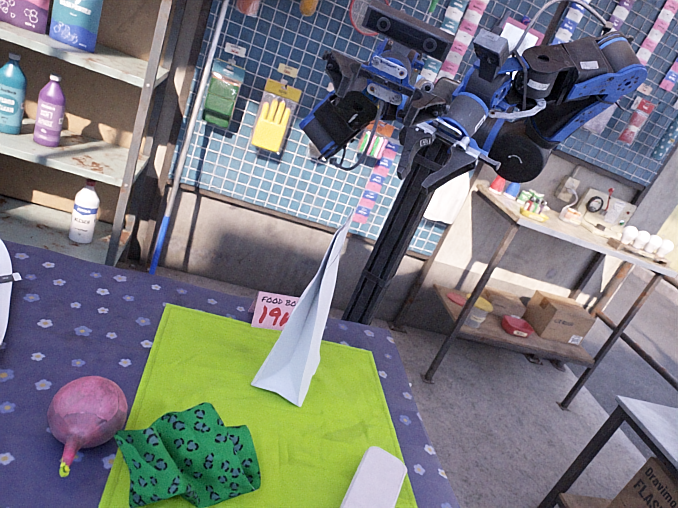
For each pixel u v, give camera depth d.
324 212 2.191
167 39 1.793
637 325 4.285
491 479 1.814
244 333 0.770
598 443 1.593
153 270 1.920
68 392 0.473
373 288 1.093
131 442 0.442
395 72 0.623
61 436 0.466
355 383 0.765
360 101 0.749
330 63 0.613
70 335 0.627
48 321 0.634
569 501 1.657
